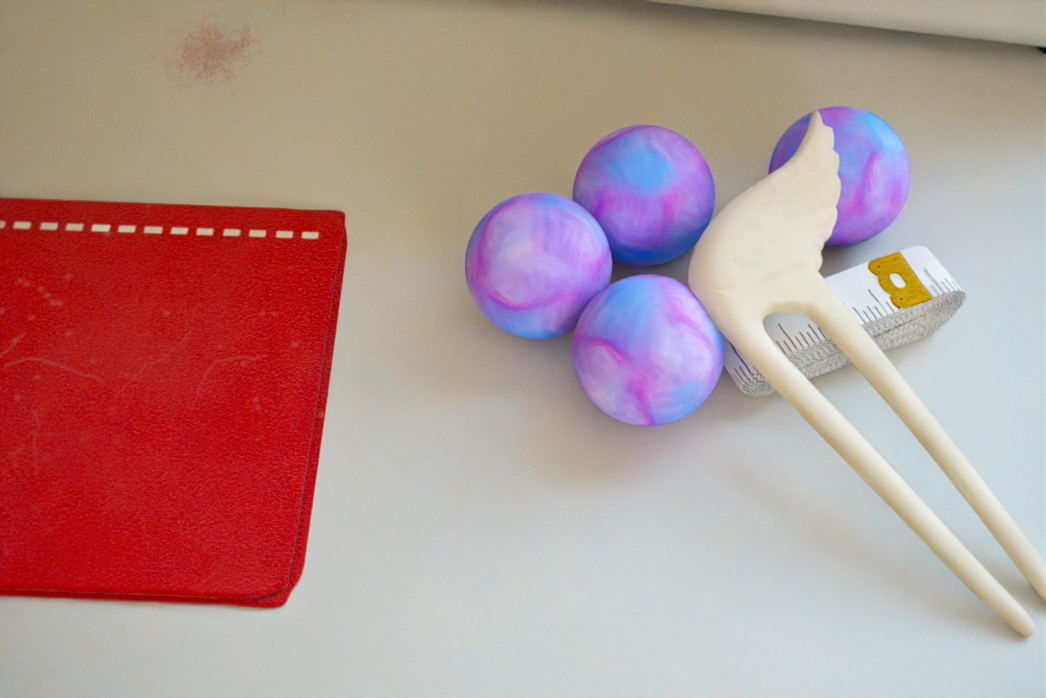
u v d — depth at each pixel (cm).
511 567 38.5
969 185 45.8
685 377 38.7
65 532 38.6
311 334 42.1
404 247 44.3
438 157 46.2
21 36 48.9
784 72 48.4
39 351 41.7
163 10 49.7
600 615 37.8
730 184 45.7
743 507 39.6
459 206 45.1
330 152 46.3
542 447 40.5
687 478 40.0
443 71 48.2
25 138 46.5
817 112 42.0
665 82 48.1
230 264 43.4
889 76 48.3
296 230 44.2
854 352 39.5
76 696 36.5
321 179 45.7
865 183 41.9
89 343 41.9
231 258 43.6
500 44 48.9
